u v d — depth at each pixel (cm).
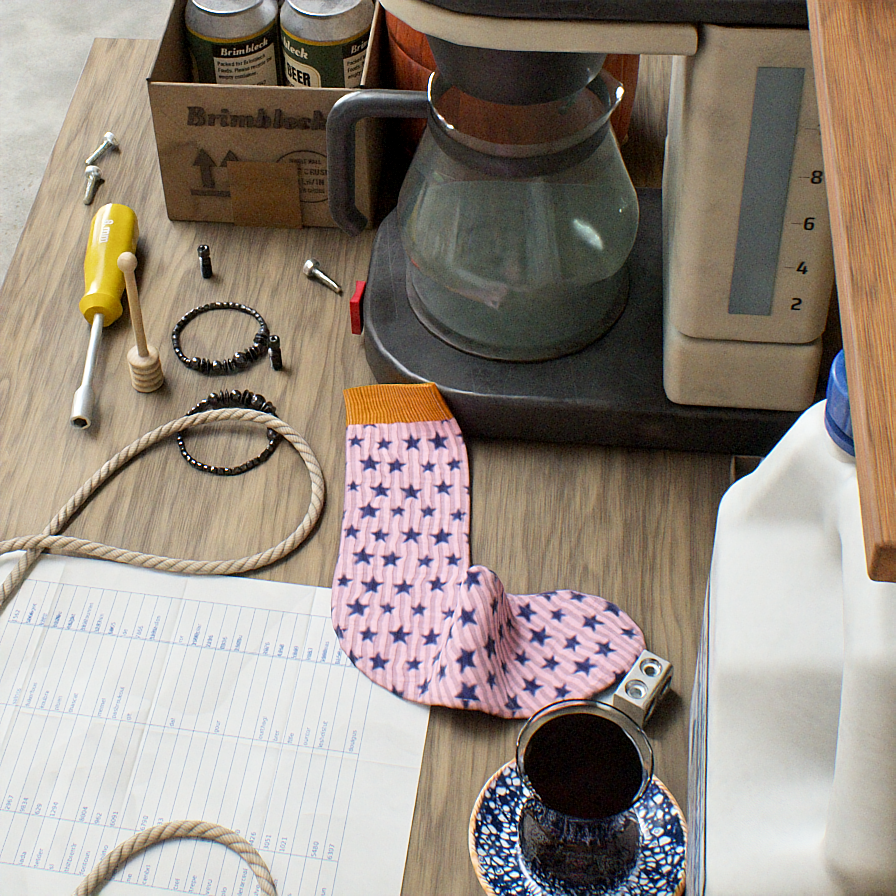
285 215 126.3
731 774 76.1
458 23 90.9
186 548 106.9
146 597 104.4
